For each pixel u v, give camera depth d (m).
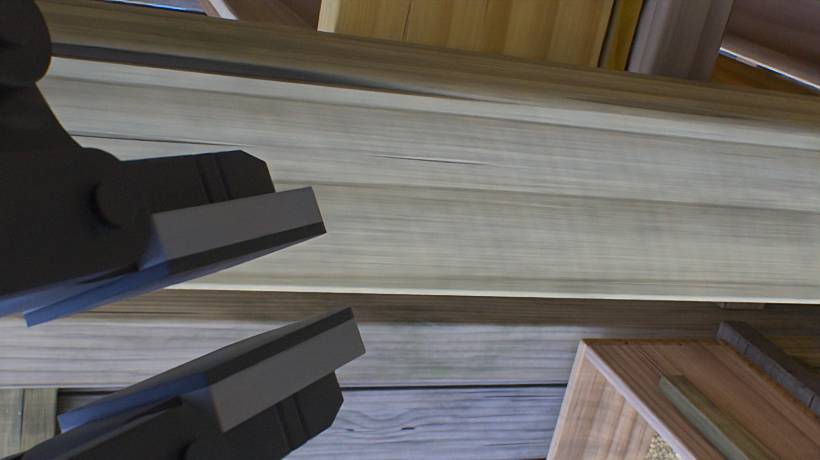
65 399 0.989
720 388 0.986
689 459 0.857
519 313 1.079
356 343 0.128
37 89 0.095
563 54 0.226
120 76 0.154
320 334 0.121
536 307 1.103
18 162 0.084
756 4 0.451
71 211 0.088
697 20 0.228
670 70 0.231
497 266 0.195
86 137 0.156
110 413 0.105
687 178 0.202
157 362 0.922
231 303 0.964
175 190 0.110
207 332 0.927
